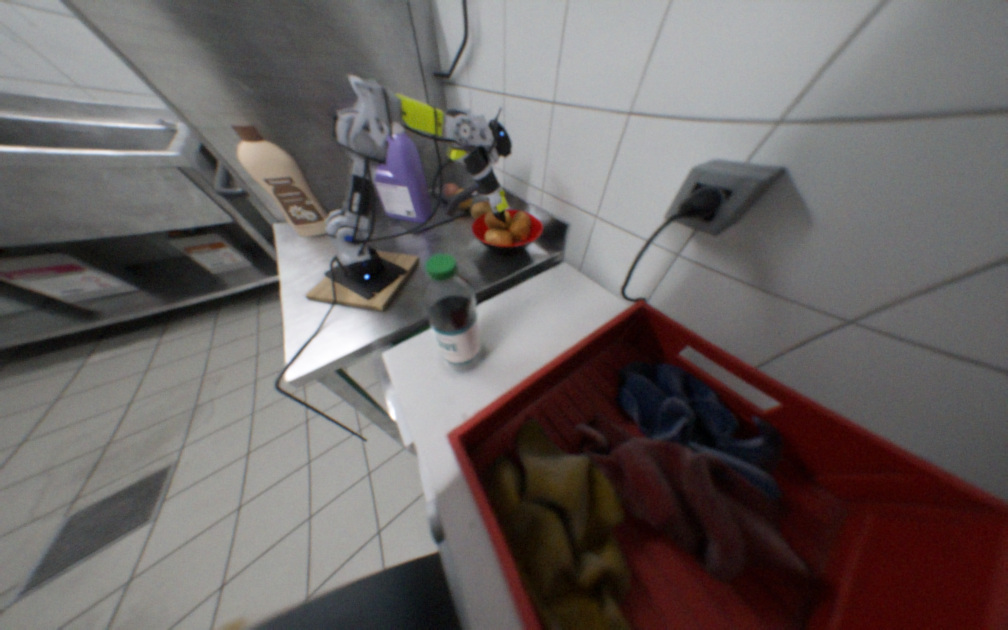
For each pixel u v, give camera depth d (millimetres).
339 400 1289
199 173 1304
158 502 1075
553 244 758
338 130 432
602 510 302
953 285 312
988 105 273
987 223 290
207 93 692
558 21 502
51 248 1470
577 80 509
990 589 242
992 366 323
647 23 400
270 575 916
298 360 494
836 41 301
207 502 1058
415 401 438
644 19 401
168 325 1687
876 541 305
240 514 1022
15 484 1181
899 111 292
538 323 556
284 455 1135
